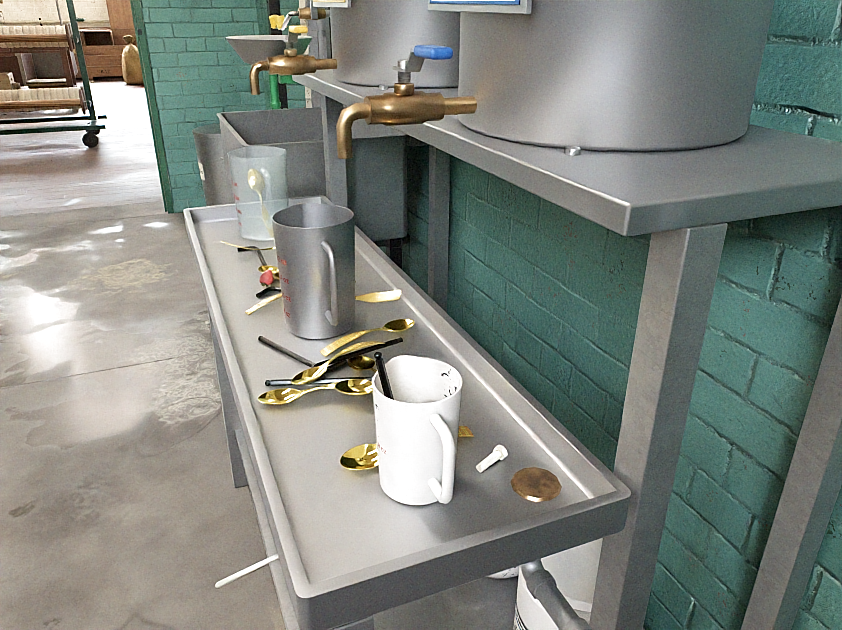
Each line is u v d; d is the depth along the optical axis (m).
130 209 4.014
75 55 10.250
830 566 0.806
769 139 0.698
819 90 0.722
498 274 1.495
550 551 0.593
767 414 0.858
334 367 0.872
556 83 0.620
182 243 3.459
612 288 1.117
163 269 3.124
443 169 1.590
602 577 0.693
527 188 0.594
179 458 1.837
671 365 0.556
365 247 1.254
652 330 0.558
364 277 1.169
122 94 8.886
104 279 3.008
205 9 3.590
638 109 0.610
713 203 0.500
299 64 1.118
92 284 2.955
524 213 1.346
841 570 0.793
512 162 0.611
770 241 0.811
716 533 0.980
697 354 0.563
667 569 1.100
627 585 0.663
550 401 1.370
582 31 0.592
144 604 1.392
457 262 1.695
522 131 0.656
